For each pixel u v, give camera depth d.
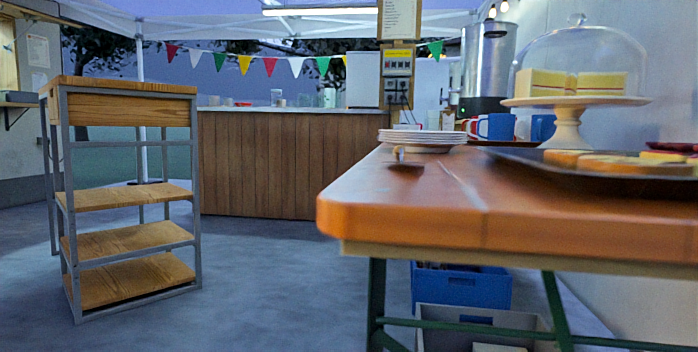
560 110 0.765
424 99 6.355
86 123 1.401
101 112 1.431
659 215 0.229
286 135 2.938
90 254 1.505
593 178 0.268
